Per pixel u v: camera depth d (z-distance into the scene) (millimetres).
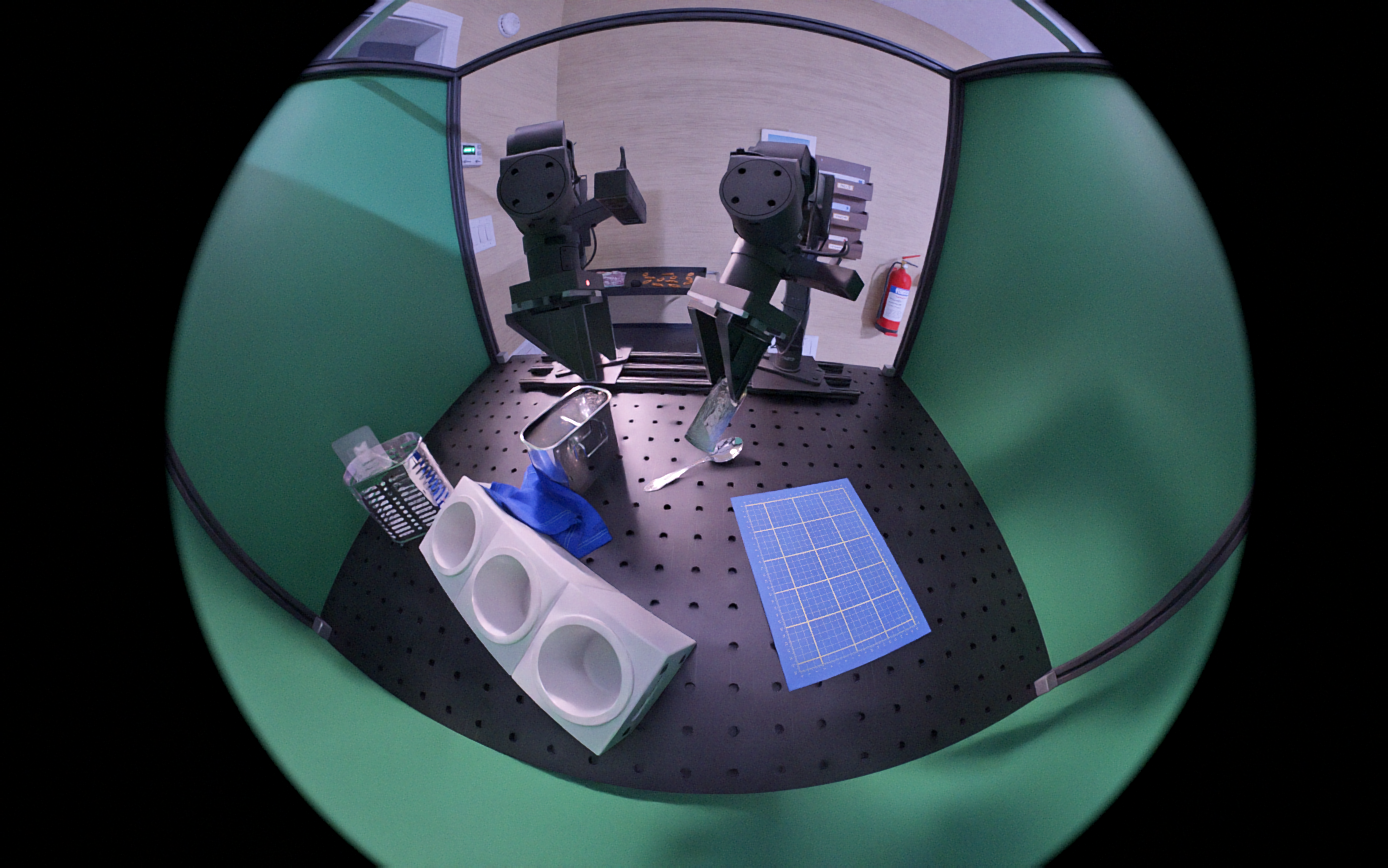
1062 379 313
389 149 255
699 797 186
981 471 519
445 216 515
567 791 147
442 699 224
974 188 422
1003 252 401
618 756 226
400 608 300
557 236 264
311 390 263
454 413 659
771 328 311
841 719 260
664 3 585
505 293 1080
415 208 410
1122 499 186
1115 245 145
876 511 506
